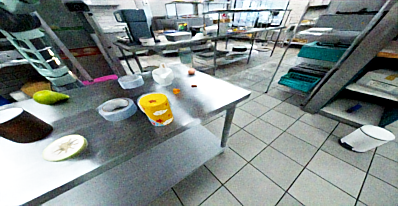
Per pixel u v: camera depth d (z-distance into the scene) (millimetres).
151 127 409
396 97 1067
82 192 774
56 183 278
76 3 663
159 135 380
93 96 589
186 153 968
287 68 2842
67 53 1084
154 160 931
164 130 396
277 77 2471
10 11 440
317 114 1551
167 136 398
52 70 651
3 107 540
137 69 3157
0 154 345
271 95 1943
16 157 336
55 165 313
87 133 398
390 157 1074
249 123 1469
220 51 3092
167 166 890
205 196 891
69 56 1102
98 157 327
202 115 449
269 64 3106
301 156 1111
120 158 334
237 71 2804
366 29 1008
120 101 491
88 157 328
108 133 394
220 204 851
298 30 4420
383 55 952
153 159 937
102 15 3601
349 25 1314
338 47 1547
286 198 865
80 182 303
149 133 388
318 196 868
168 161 920
